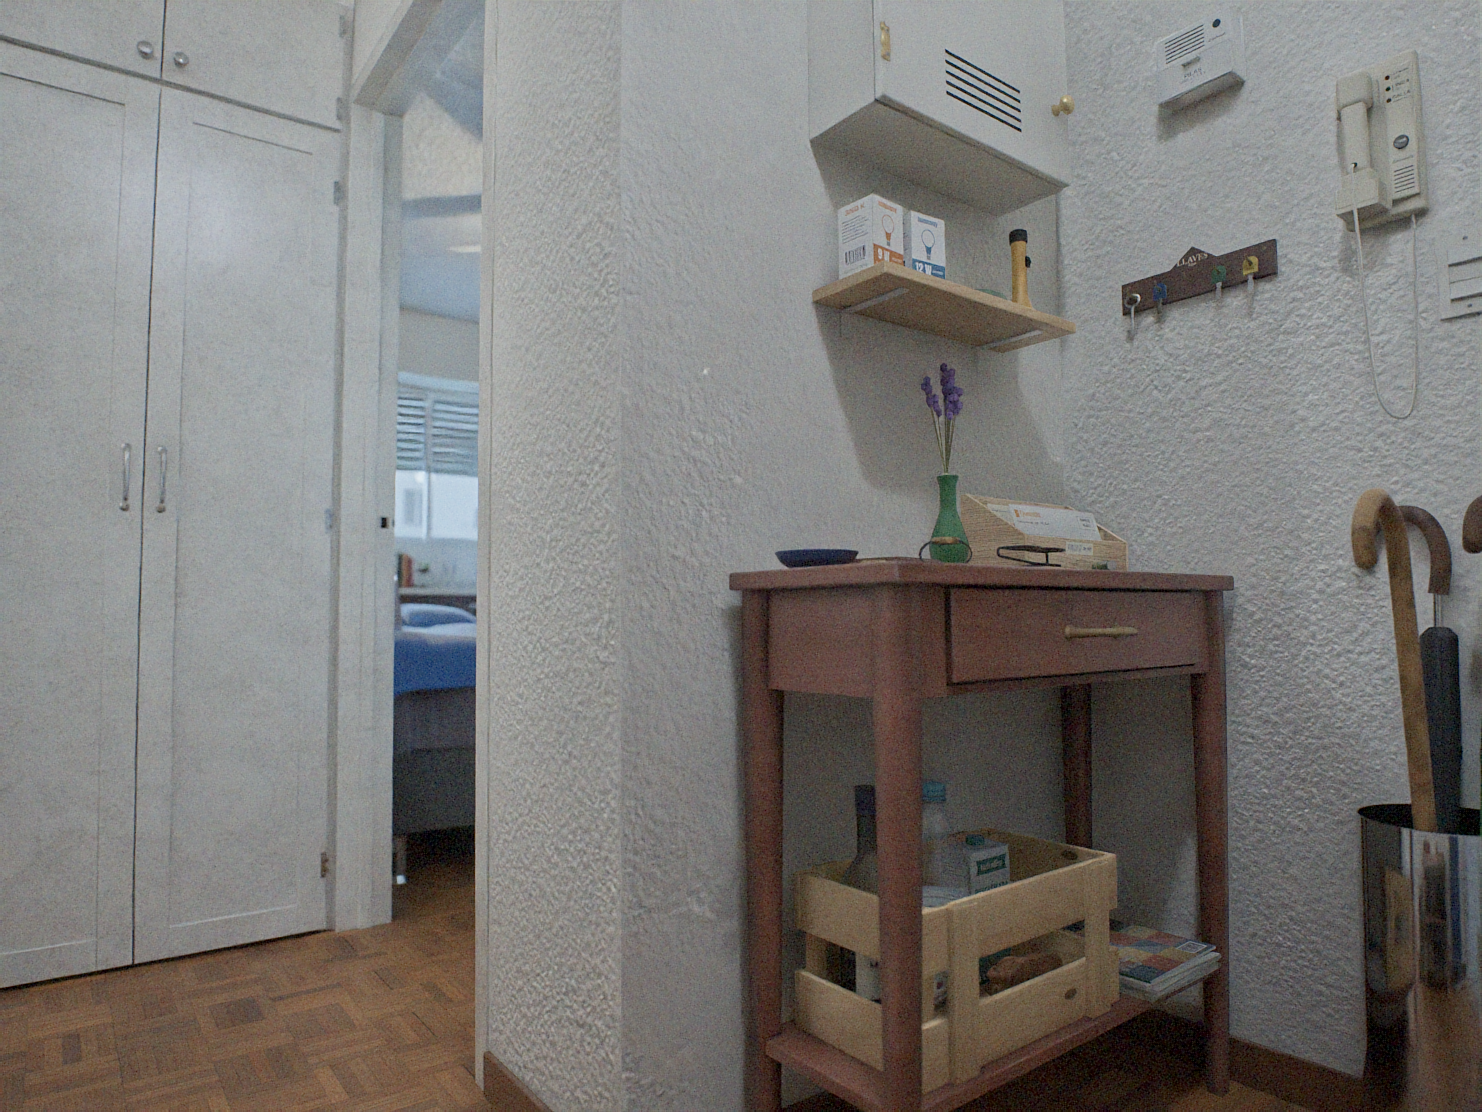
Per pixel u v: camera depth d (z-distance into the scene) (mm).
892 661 989
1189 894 1506
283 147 2186
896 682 984
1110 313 1652
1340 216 1303
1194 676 1432
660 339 1188
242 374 2110
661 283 1194
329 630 2192
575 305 1254
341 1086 1438
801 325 1338
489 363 1482
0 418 1832
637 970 1121
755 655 1179
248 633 2091
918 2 1304
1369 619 1310
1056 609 1161
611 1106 1117
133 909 1957
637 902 1126
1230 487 1474
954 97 1341
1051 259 1733
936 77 1319
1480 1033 1025
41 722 1849
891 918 982
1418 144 1255
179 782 1992
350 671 2204
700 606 1205
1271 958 1400
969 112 1361
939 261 1364
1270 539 1423
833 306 1369
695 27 1248
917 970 983
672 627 1177
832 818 1326
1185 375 1539
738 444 1257
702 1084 1169
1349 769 1324
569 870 1221
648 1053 1124
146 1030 1628
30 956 1809
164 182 2023
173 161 2035
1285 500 1407
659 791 1153
